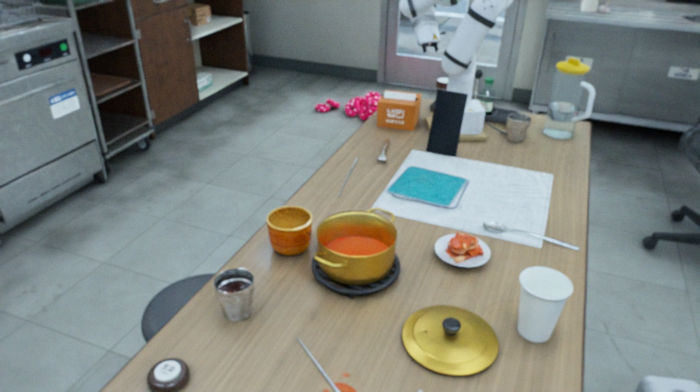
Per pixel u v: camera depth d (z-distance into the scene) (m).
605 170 3.256
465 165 1.605
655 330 2.089
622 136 3.701
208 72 4.453
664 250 2.549
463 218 1.350
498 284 1.131
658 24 2.927
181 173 3.160
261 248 1.232
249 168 3.225
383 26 4.395
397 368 0.933
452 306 1.057
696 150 2.301
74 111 2.717
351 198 1.432
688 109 3.394
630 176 3.193
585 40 3.413
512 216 1.362
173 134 3.642
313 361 0.944
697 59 3.253
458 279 1.144
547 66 3.525
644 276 2.377
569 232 1.304
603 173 3.222
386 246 1.185
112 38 3.083
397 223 1.329
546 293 1.007
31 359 1.927
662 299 2.246
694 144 2.334
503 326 1.024
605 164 3.326
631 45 3.330
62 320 2.099
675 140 3.653
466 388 0.897
